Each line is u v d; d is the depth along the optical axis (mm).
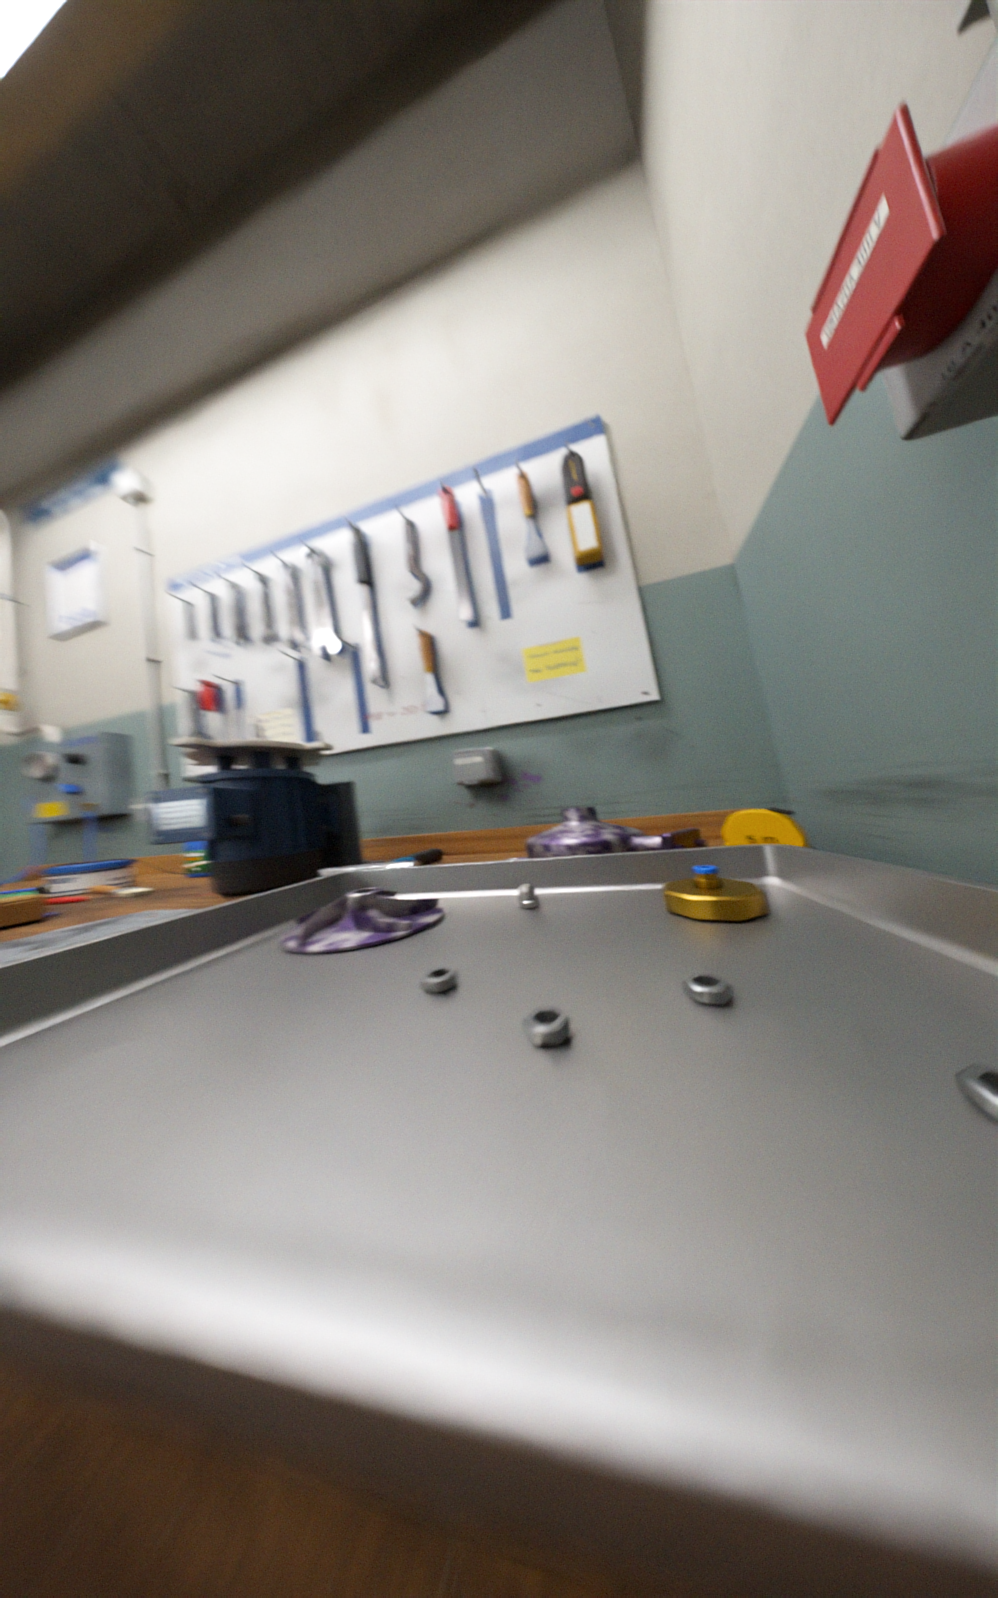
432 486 749
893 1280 51
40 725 1059
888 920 174
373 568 783
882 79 243
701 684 603
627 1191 66
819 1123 76
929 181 143
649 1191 66
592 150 691
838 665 392
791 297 360
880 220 162
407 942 214
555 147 713
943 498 254
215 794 408
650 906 241
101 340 1118
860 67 255
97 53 721
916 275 152
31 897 399
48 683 1132
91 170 942
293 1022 136
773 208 362
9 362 1268
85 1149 87
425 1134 82
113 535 1066
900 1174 65
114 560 1060
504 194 741
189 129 900
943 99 213
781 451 420
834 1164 68
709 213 475
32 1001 153
